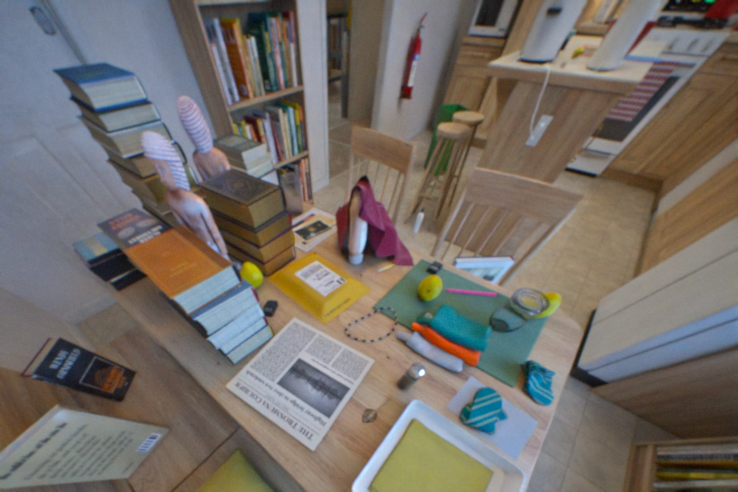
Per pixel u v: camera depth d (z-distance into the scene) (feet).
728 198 4.289
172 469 2.072
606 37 3.202
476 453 1.195
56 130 3.478
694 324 2.676
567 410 3.878
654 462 3.217
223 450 2.151
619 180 7.948
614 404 3.925
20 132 3.262
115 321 4.968
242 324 1.283
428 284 1.583
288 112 5.080
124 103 1.249
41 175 3.611
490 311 1.699
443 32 8.061
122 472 1.959
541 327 1.613
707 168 5.629
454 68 8.673
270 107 4.998
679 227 4.985
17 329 3.150
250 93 4.348
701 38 5.559
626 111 6.753
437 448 1.200
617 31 3.093
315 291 1.707
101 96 1.188
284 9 4.207
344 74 10.461
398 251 2.000
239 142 1.946
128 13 3.259
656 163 7.189
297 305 1.755
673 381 3.150
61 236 4.152
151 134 1.148
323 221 2.296
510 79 3.987
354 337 1.596
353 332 1.618
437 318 1.536
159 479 2.032
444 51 8.672
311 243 2.136
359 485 1.125
